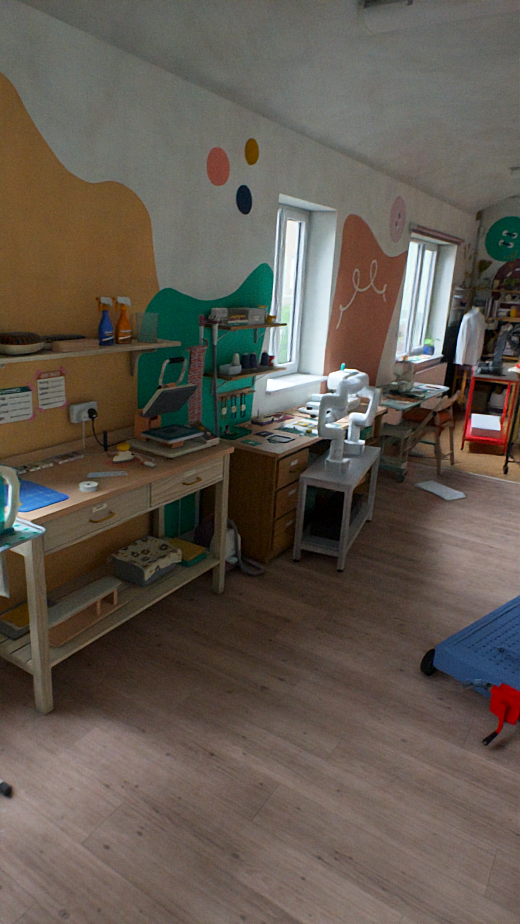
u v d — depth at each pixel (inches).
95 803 79.67
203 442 120.88
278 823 78.37
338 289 198.24
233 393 156.78
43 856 72.15
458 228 299.27
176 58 114.20
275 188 154.24
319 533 151.30
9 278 95.75
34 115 93.42
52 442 110.23
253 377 164.42
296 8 111.26
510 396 339.71
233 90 130.81
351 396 191.21
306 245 192.11
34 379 103.92
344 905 68.59
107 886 69.11
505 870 73.88
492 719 99.64
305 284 197.57
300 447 146.10
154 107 113.84
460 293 325.14
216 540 129.65
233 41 114.85
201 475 117.45
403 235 237.65
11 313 97.39
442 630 124.50
